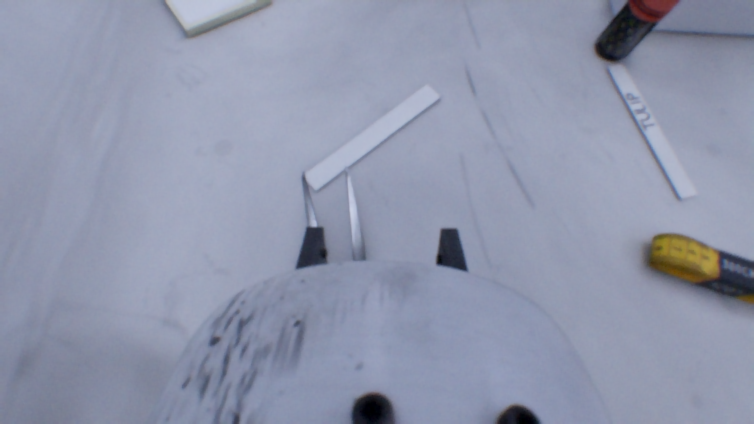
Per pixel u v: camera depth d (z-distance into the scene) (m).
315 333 0.051
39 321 0.222
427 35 0.328
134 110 0.276
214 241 0.248
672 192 0.295
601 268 0.267
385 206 0.268
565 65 0.331
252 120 0.283
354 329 0.051
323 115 0.290
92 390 0.212
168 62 0.294
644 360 0.247
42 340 0.219
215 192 0.260
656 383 0.243
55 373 0.214
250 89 0.292
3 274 0.229
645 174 0.299
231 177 0.265
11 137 0.260
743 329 0.261
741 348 0.256
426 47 0.324
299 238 0.254
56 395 0.210
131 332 0.225
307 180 0.267
